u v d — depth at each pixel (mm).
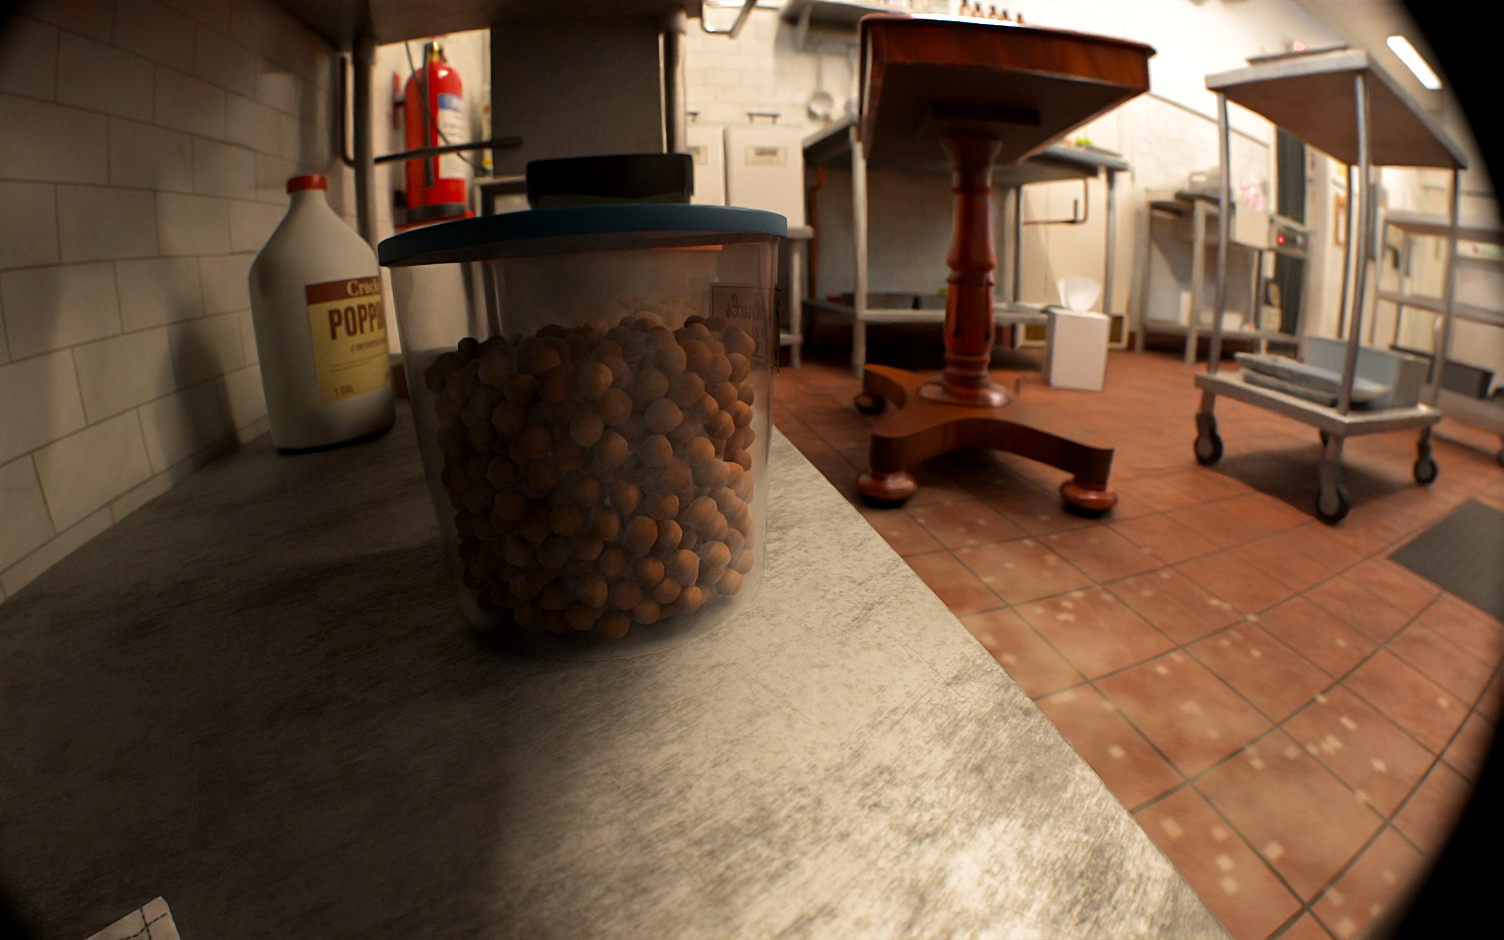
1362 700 349
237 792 146
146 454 443
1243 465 1025
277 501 407
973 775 164
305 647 231
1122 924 102
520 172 968
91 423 362
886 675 217
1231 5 2209
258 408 673
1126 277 2708
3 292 246
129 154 374
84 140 307
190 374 522
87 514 352
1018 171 1980
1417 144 586
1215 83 785
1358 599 501
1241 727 379
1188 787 339
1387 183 2832
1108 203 1851
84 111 296
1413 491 793
